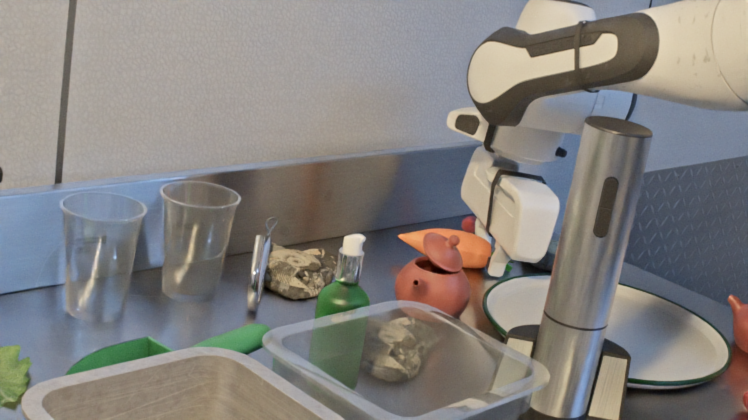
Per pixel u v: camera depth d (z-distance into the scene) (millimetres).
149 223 1116
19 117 1007
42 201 1017
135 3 1056
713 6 897
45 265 1042
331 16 1243
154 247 1130
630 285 1319
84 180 1081
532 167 1618
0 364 884
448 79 1420
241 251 1219
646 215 1983
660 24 929
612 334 1141
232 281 1142
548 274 1258
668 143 1959
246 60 1177
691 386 1063
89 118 1062
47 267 1045
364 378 978
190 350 754
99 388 696
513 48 1063
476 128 1239
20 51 986
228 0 1134
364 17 1279
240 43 1164
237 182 1182
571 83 995
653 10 943
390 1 1300
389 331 1028
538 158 1213
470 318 1147
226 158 1203
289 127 1253
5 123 999
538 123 1105
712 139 2080
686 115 1974
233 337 919
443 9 1370
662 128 1926
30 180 1037
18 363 895
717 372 1058
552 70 1015
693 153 2041
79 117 1054
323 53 1253
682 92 932
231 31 1150
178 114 1137
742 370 1119
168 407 741
